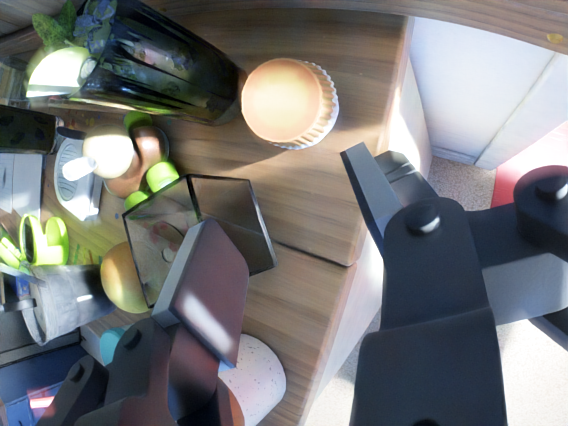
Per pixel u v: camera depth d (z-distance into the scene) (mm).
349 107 245
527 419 874
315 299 259
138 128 290
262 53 275
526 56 237
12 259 323
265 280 277
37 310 291
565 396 820
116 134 261
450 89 419
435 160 1044
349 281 264
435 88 437
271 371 253
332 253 253
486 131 570
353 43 242
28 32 320
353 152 78
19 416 1267
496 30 149
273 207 273
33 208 476
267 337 278
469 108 472
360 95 241
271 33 271
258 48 277
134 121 305
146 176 294
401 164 71
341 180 249
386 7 172
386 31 231
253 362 246
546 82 241
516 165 919
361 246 268
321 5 193
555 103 275
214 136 296
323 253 256
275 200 272
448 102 482
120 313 365
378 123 236
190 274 72
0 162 603
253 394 222
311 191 259
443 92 442
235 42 287
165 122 323
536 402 866
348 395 1177
